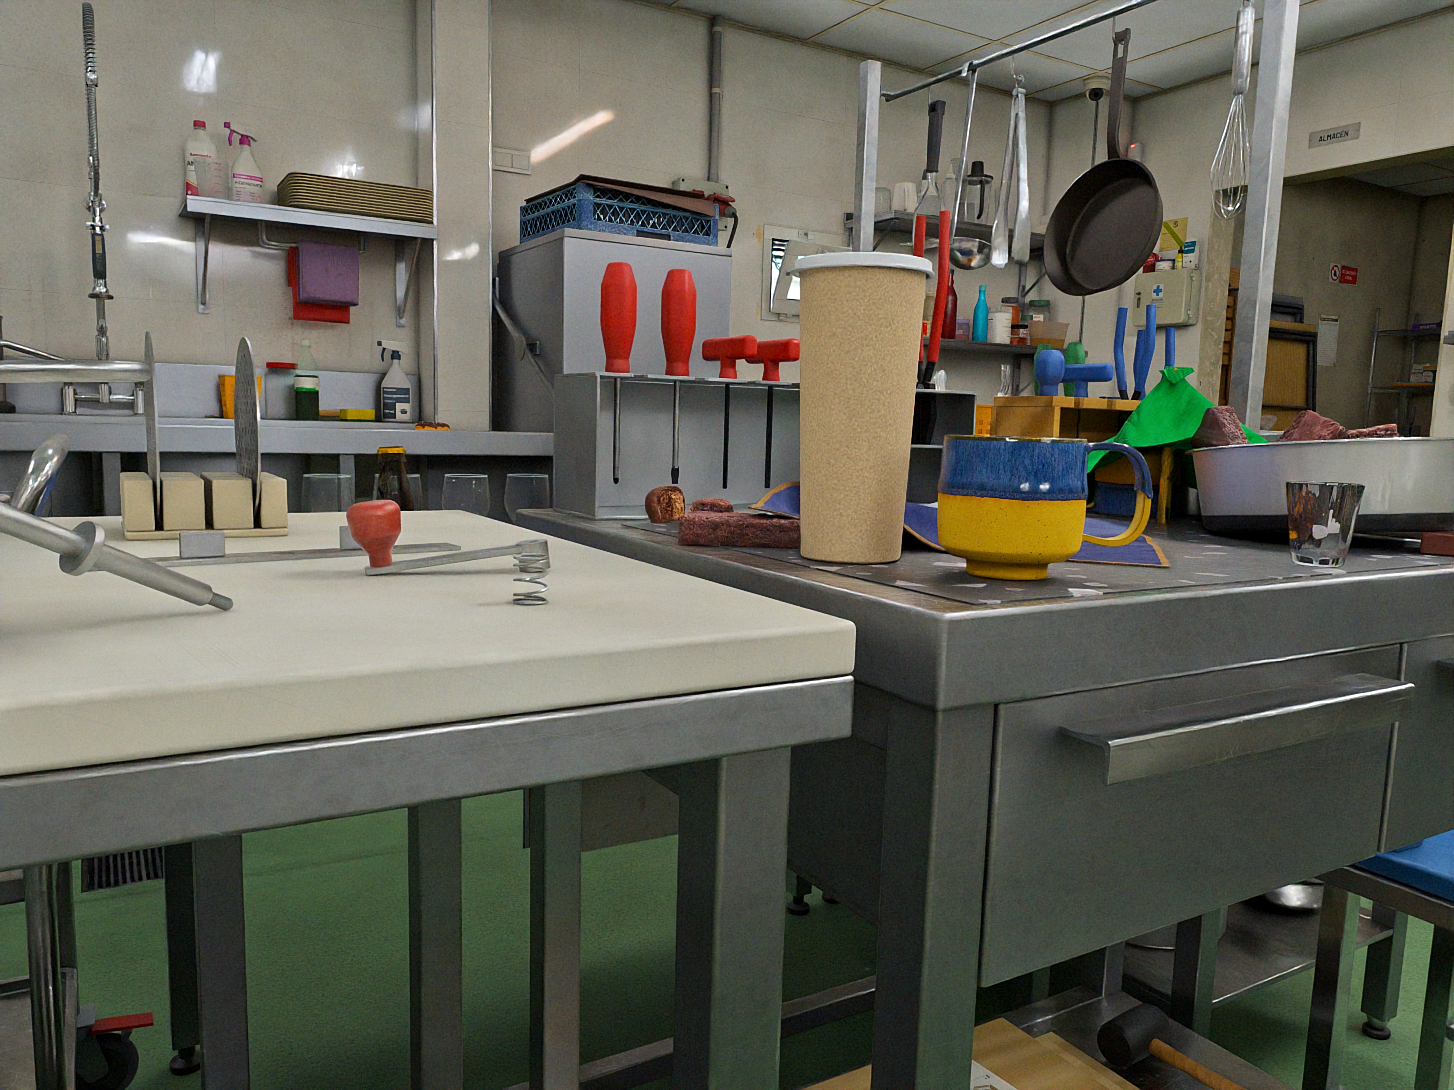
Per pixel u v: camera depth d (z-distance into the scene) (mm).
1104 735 564
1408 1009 1867
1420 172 6136
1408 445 811
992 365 5068
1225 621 625
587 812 1864
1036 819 580
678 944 521
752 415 1110
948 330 4545
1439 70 3839
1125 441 1010
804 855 712
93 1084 1504
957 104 4760
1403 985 1949
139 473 757
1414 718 778
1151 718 601
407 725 384
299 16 3369
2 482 2584
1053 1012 1455
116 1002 1773
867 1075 1183
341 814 375
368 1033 1705
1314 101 4230
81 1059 1484
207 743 349
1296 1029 1793
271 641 407
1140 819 627
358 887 2227
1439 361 3880
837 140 4460
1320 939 1366
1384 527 824
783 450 1135
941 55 4436
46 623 428
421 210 3341
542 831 1025
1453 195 6604
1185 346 4772
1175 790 641
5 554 618
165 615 451
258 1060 1626
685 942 515
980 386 5046
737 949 497
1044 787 580
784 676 466
